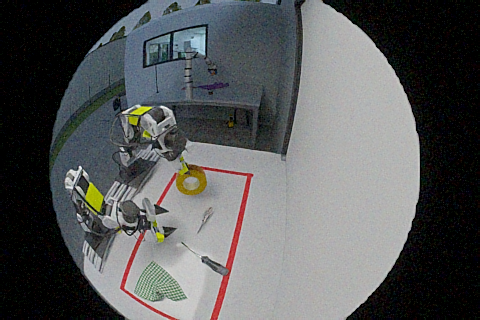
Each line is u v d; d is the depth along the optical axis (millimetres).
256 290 426
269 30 1899
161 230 464
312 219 354
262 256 532
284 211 687
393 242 58
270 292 416
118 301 236
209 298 395
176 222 627
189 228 612
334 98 285
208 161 924
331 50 241
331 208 264
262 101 2864
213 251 545
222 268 466
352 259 136
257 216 669
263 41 2086
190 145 535
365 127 167
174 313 315
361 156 180
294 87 694
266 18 1713
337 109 273
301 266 322
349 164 219
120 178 727
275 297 397
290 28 1099
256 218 661
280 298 359
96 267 307
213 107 3115
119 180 715
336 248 197
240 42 2172
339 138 267
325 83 332
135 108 502
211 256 528
